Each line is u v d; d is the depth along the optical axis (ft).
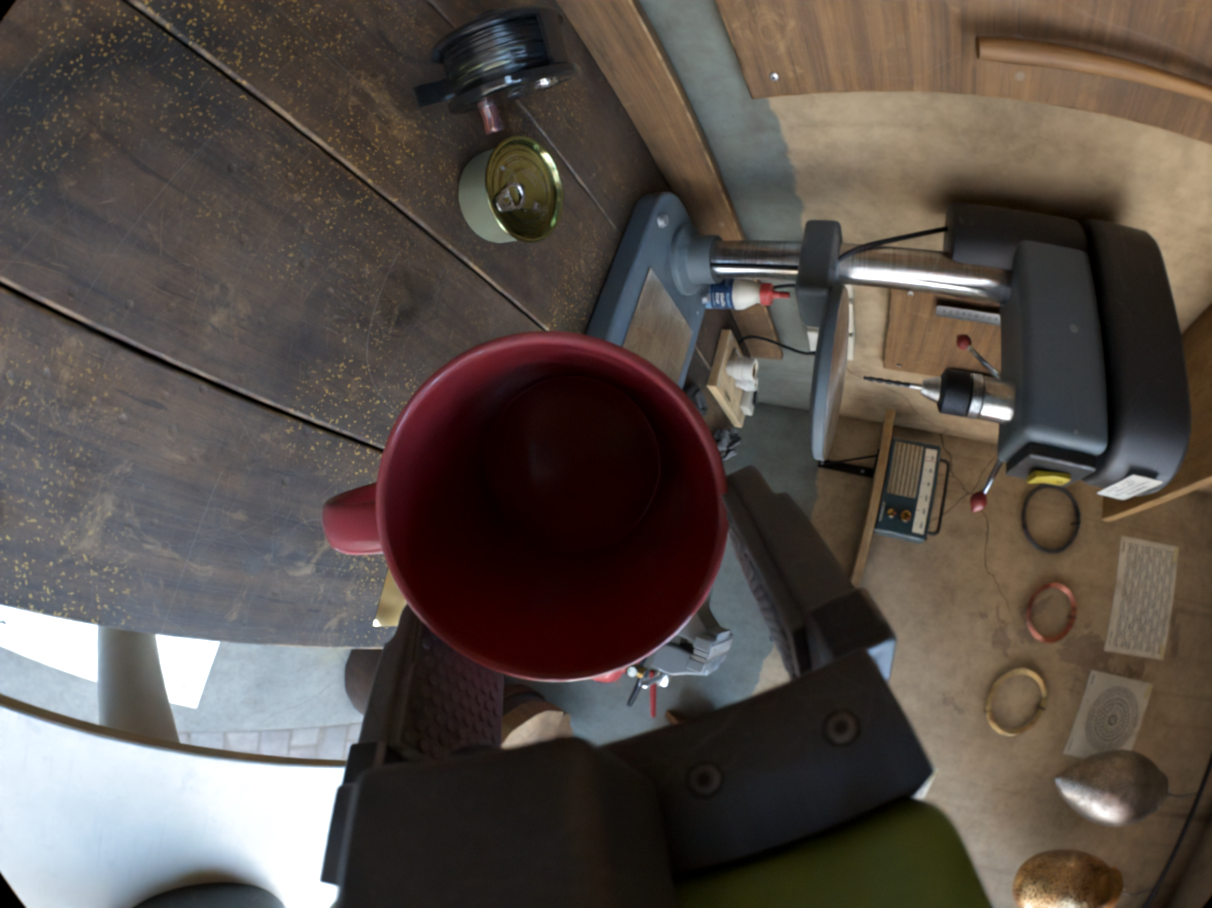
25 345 0.288
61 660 1.392
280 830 0.725
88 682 1.567
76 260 0.334
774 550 0.250
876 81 0.925
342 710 3.585
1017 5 0.488
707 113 1.348
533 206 0.985
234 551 0.648
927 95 0.920
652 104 1.303
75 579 0.384
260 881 0.642
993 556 2.677
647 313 1.533
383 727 0.248
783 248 1.439
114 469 0.446
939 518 2.697
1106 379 0.776
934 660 2.678
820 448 1.205
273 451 0.699
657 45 1.070
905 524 2.742
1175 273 0.814
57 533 0.359
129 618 0.467
